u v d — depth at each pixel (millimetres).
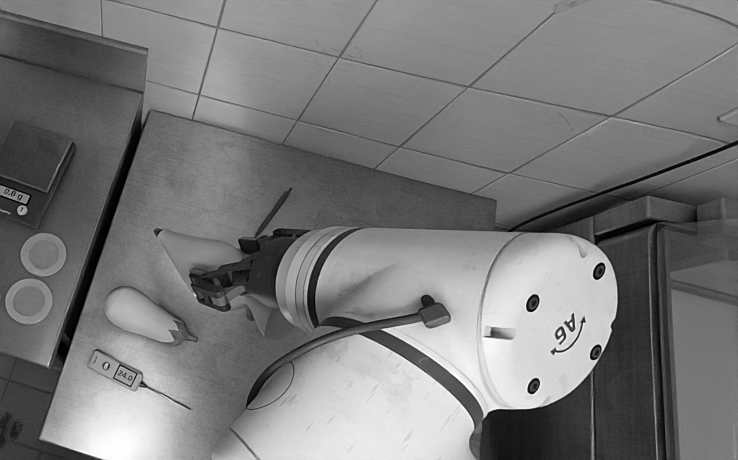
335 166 858
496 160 760
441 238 252
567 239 212
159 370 742
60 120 819
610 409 609
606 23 526
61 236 754
